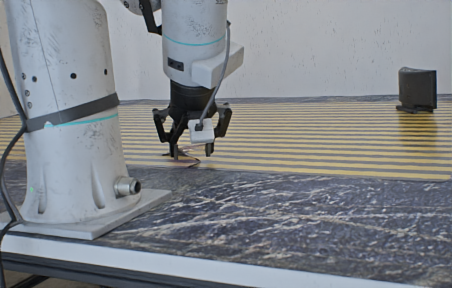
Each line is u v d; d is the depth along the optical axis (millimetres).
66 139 719
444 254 566
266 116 1531
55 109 712
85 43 713
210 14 839
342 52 1811
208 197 826
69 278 709
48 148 723
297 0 1839
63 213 723
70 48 703
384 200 749
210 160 1055
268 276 570
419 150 1008
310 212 724
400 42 1733
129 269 663
